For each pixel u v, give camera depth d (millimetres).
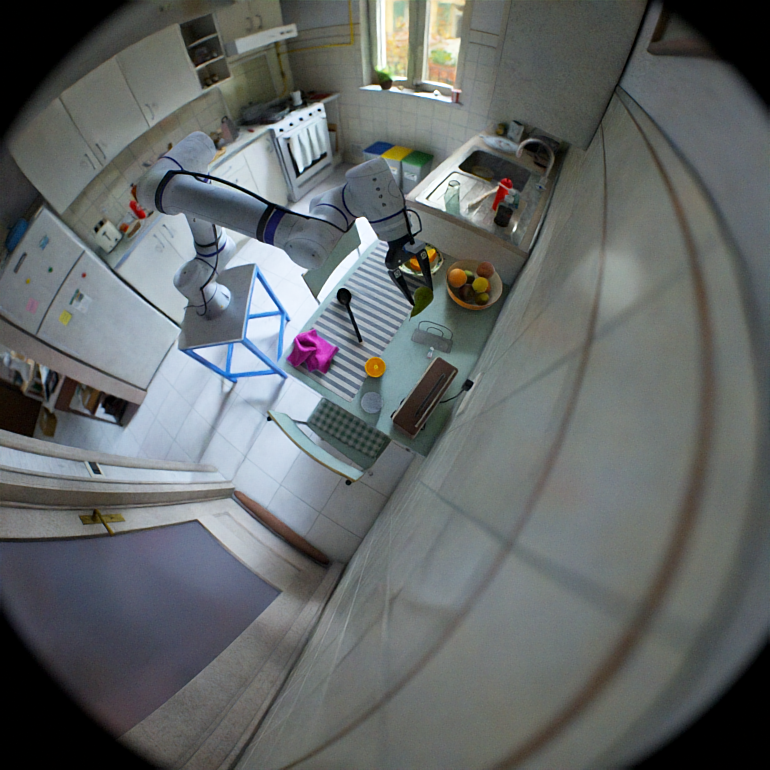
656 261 110
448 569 194
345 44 1141
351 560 1285
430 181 1141
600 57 221
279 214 531
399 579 299
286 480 1581
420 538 345
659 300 101
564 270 345
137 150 971
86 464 571
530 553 115
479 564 155
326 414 1244
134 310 1340
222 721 164
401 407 832
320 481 1585
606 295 175
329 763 51
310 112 1615
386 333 1050
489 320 1072
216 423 1680
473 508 237
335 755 59
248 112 1417
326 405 1257
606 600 53
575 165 645
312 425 1243
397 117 1796
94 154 583
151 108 705
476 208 1087
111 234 1035
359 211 584
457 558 194
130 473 801
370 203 548
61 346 843
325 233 560
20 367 973
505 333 679
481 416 448
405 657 134
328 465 846
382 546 620
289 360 1015
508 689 52
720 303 54
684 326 76
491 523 181
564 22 179
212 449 1624
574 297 255
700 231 68
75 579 239
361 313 1076
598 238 239
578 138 484
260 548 1213
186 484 1113
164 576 562
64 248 640
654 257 113
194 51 662
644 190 138
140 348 1519
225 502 1409
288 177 2000
